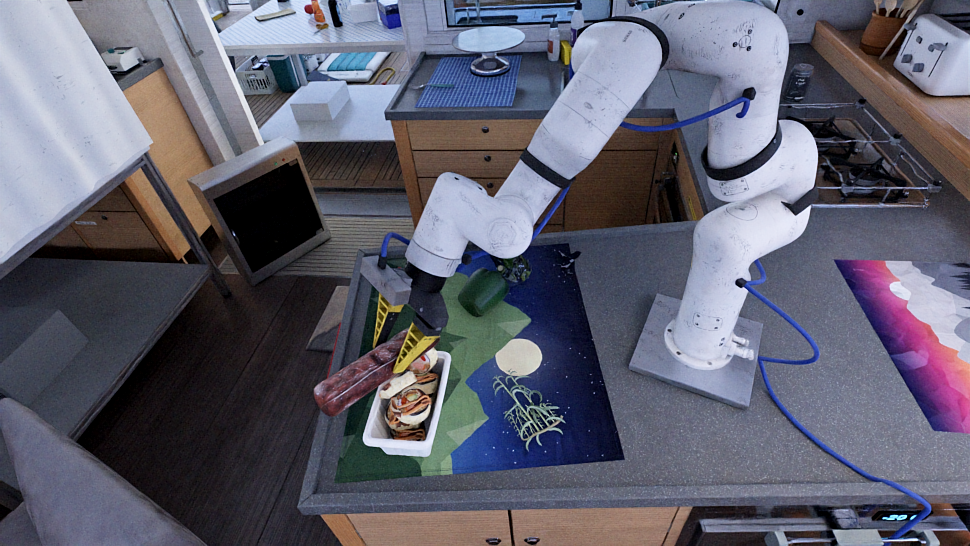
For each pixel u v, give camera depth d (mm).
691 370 909
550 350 984
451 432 866
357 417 901
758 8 563
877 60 1777
